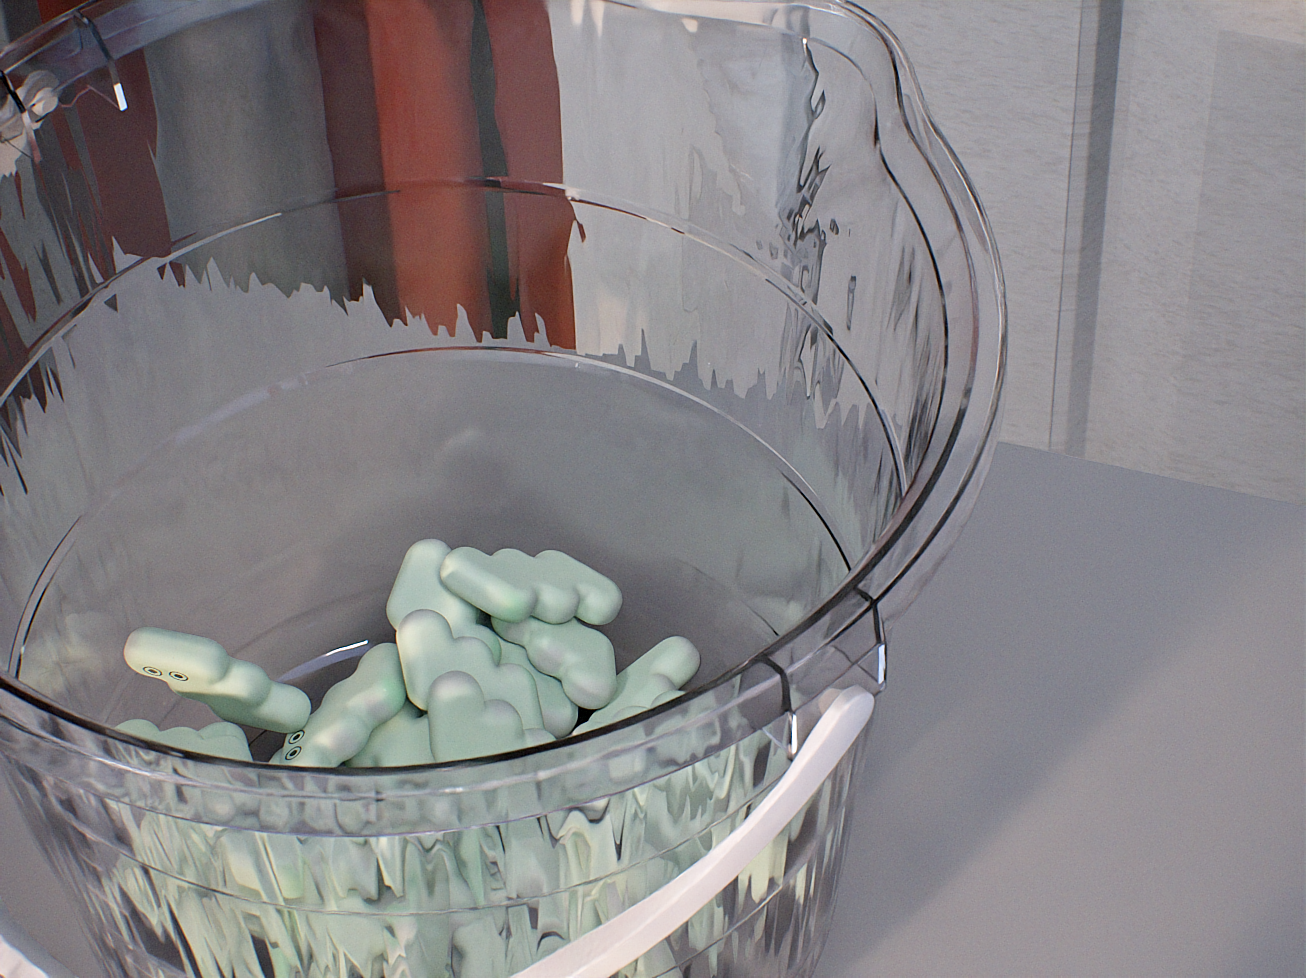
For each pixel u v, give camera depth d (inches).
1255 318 59.16
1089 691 45.15
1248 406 60.76
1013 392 62.07
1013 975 42.31
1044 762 44.41
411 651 43.02
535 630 44.38
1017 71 56.49
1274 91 55.38
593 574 44.79
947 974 42.34
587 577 44.68
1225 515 47.06
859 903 43.07
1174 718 44.82
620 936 33.51
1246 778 44.16
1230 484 62.35
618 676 44.68
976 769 44.37
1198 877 43.18
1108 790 44.09
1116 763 44.37
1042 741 44.64
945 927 42.80
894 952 42.58
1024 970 42.35
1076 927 42.74
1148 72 56.22
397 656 43.87
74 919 43.25
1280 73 55.07
